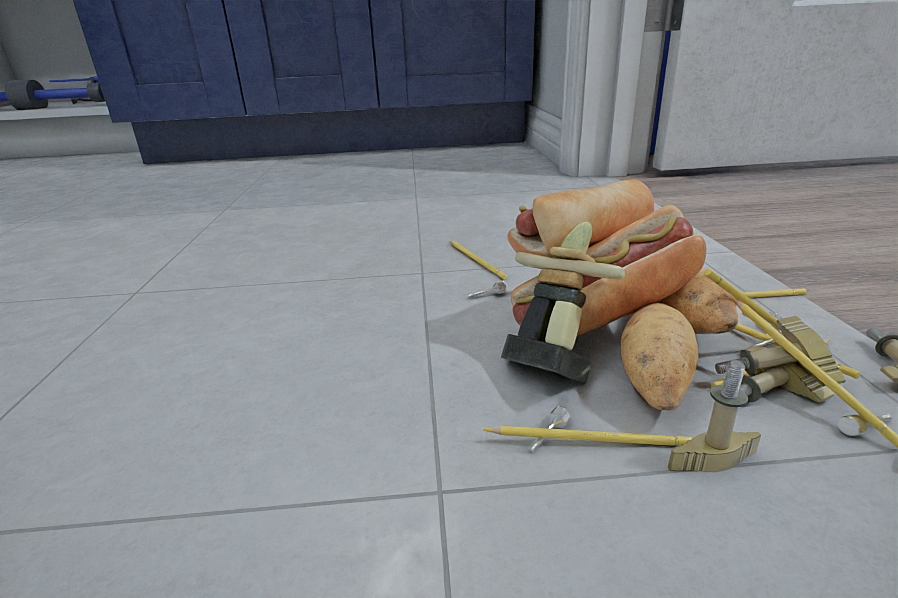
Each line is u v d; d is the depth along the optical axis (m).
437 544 0.255
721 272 0.526
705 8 0.762
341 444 0.322
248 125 1.170
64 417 0.358
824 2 0.773
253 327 0.464
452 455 0.310
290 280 0.554
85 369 0.413
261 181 0.981
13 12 1.384
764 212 0.690
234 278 0.566
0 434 0.345
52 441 0.336
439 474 0.296
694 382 0.364
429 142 1.218
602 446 0.311
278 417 0.348
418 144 1.218
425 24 1.043
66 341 0.455
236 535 0.265
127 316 0.494
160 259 0.628
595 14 0.792
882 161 0.914
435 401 0.357
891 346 0.371
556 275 0.364
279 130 1.180
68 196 0.938
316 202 0.830
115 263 0.623
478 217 0.724
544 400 0.353
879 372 0.365
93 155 1.325
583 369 0.361
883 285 0.485
